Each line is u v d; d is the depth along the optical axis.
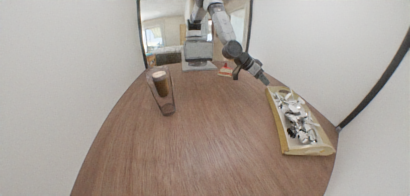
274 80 0.630
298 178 0.087
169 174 0.148
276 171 0.129
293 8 0.260
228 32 0.266
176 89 0.469
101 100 0.240
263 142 0.214
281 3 0.323
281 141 0.195
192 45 0.627
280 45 0.526
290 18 0.327
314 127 0.194
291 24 0.344
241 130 0.263
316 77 0.283
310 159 0.111
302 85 0.405
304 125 0.192
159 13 2.374
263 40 0.700
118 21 0.283
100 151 0.134
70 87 0.088
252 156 0.184
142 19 2.491
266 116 0.304
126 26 0.380
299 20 0.268
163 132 0.252
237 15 2.788
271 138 0.220
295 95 0.373
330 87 0.192
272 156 0.169
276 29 0.500
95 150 0.127
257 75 0.318
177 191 0.116
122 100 0.373
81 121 0.120
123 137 0.206
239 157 0.188
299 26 0.291
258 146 0.206
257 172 0.143
